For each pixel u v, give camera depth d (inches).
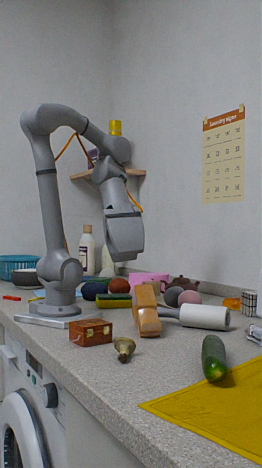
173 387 21.87
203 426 17.26
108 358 26.84
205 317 34.48
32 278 56.78
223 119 53.16
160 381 22.76
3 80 72.37
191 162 59.36
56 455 32.82
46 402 31.49
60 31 77.04
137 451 17.23
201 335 33.05
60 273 36.14
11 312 41.28
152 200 68.83
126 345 27.13
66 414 28.18
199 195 57.81
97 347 29.36
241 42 50.03
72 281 36.46
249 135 49.19
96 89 81.05
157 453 15.82
